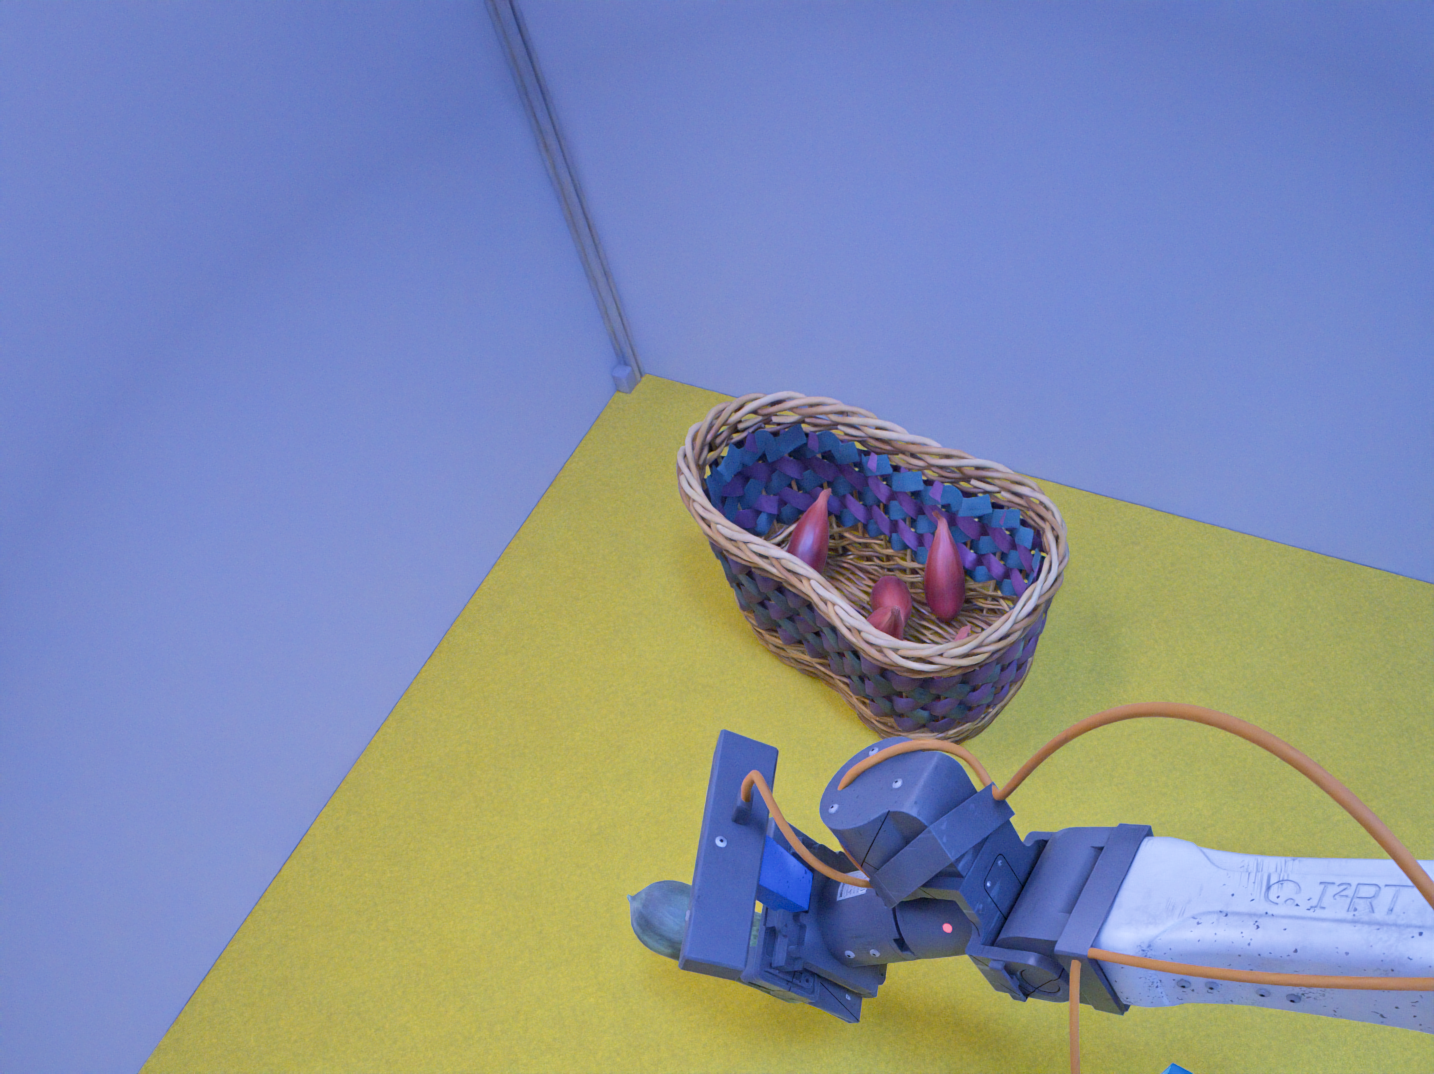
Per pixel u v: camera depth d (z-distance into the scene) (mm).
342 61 535
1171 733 727
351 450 623
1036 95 561
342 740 696
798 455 702
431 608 735
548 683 742
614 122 663
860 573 771
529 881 680
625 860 686
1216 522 799
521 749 720
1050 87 555
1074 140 575
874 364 772
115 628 522
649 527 799
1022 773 299
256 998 647
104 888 565
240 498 564
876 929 406
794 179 656
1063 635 760
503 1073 629
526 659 750
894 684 627
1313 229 575
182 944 627
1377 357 631
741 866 362
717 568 784
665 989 651
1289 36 497
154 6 446
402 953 660
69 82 426
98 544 500
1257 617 768
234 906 656
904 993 650
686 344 819
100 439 485
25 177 423
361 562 660
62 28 418
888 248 678
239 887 655
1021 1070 631
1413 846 693
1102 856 328
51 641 495
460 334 674
